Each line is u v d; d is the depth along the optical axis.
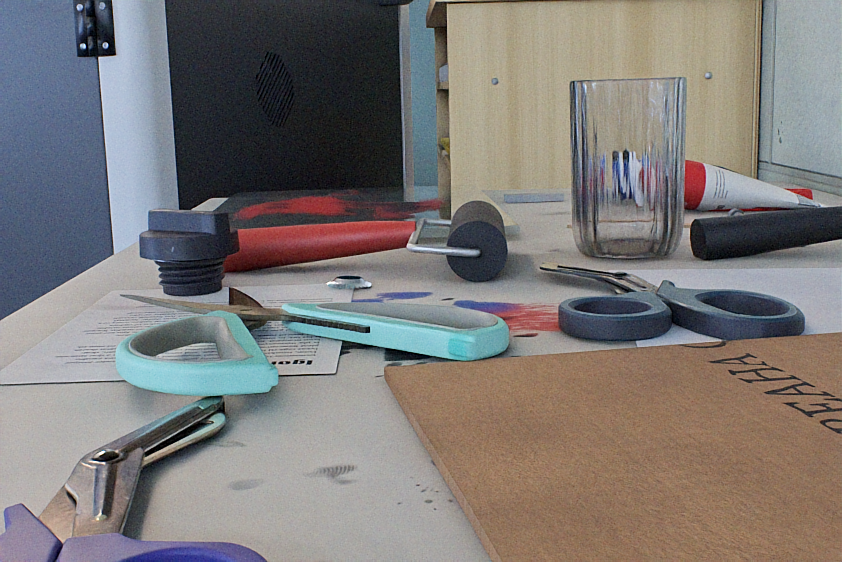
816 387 0.336
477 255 0.548
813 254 0.614
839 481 0.259
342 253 0.602
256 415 0.339
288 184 1.258
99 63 1.010
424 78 4.015
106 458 0.280
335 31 1.349
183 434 0.312
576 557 0.221
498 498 0.253
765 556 0.220
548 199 0.920
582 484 0.260
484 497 0.253
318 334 0.435
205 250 0.524
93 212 1.045
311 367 0.393
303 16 1.273
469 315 0.435
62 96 1.035
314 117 1.309
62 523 0.247
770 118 1.084
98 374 0.391
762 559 0.218
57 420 0.340
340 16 1.360
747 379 0.346
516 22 1.092
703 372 0.356
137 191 1.020
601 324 0.417
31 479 0.288
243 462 0.297
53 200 1.062
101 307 0.514
